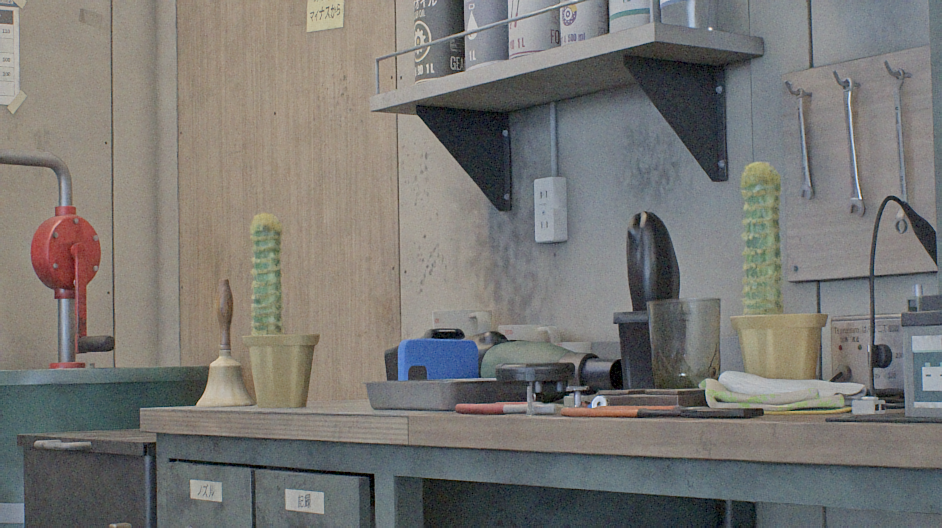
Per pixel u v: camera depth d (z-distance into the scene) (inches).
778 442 53.66
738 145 88.06
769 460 53.98
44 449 106.03
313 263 123.14
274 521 80.62
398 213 114.17
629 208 95.00
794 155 83.94
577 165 98.77
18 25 137.64
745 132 87.66
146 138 144.19
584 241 98.18
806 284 83.92
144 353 143.10
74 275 118.67
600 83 94.05
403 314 113.49
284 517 79.85
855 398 63.86
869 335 71.56
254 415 81.70
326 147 121.84
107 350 115.42
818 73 82.69
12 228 136.60
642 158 94.16
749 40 85.75
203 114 137.74
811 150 83.02
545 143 101.24
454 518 77.10
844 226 81.23
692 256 90.80
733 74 88.41
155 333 143.81
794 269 83.64
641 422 58.97
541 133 101.57
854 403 57.67
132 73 143.68
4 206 136.27
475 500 77.87
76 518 101.77
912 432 49.29
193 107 139.24
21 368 136.48
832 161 81.90
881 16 80.34
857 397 63.64
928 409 50.13
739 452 55.07
